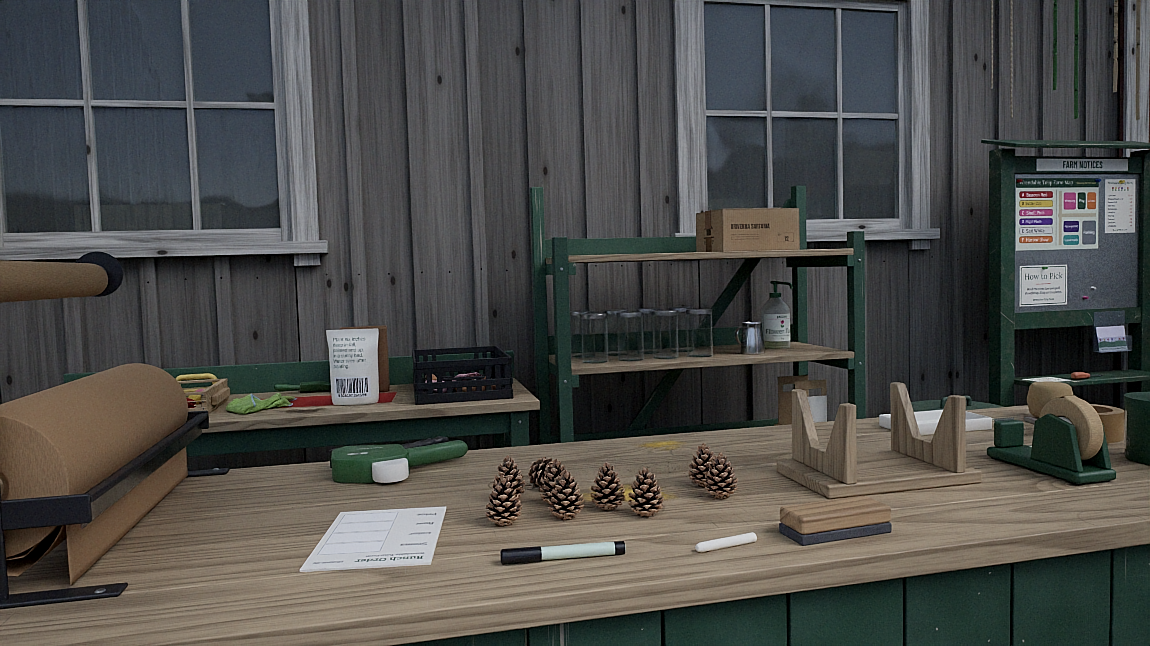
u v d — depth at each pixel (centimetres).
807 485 108.4
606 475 101.3
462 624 73.6
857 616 85.7
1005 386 322.4
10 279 79.6
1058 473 108.4
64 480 79.0
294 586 79.4
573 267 245.9
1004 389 322.3
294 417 219.9
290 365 270.2
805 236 306.7
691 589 78.7
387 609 73.3
